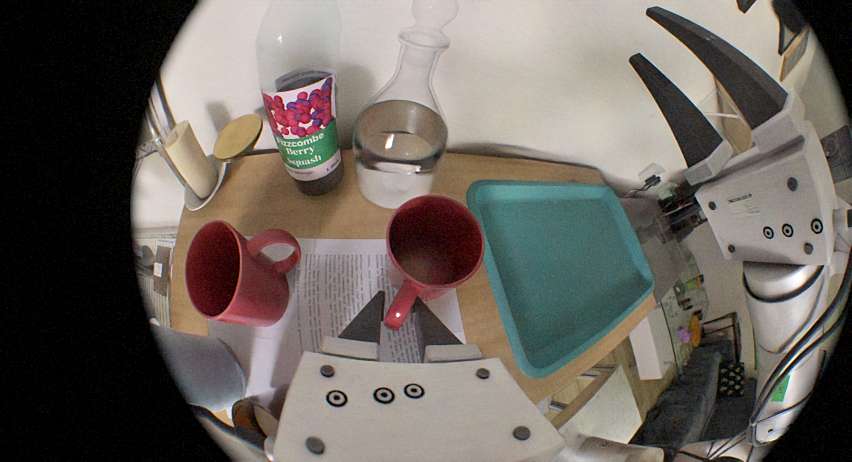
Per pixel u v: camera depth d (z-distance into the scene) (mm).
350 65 176
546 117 361
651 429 743
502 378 78
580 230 393
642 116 412
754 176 52
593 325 287
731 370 862
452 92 266
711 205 93
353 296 187
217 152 88
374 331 97
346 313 174
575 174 493
